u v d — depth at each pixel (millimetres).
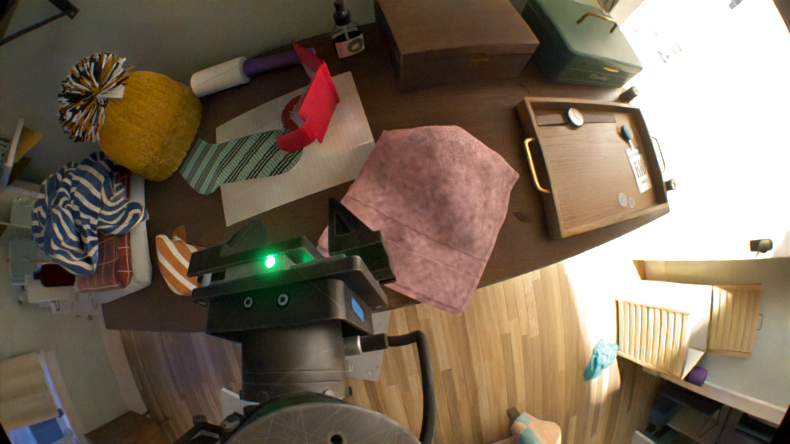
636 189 305
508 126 325
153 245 319
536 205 312
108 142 190
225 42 315
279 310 98
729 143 340
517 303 1119
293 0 286
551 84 334
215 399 1078
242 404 354
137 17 164
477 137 324
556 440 683
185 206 324
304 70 344
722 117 344
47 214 135
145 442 690
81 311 411
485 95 332
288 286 104
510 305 1119
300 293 102
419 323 1123
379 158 289
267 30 329
